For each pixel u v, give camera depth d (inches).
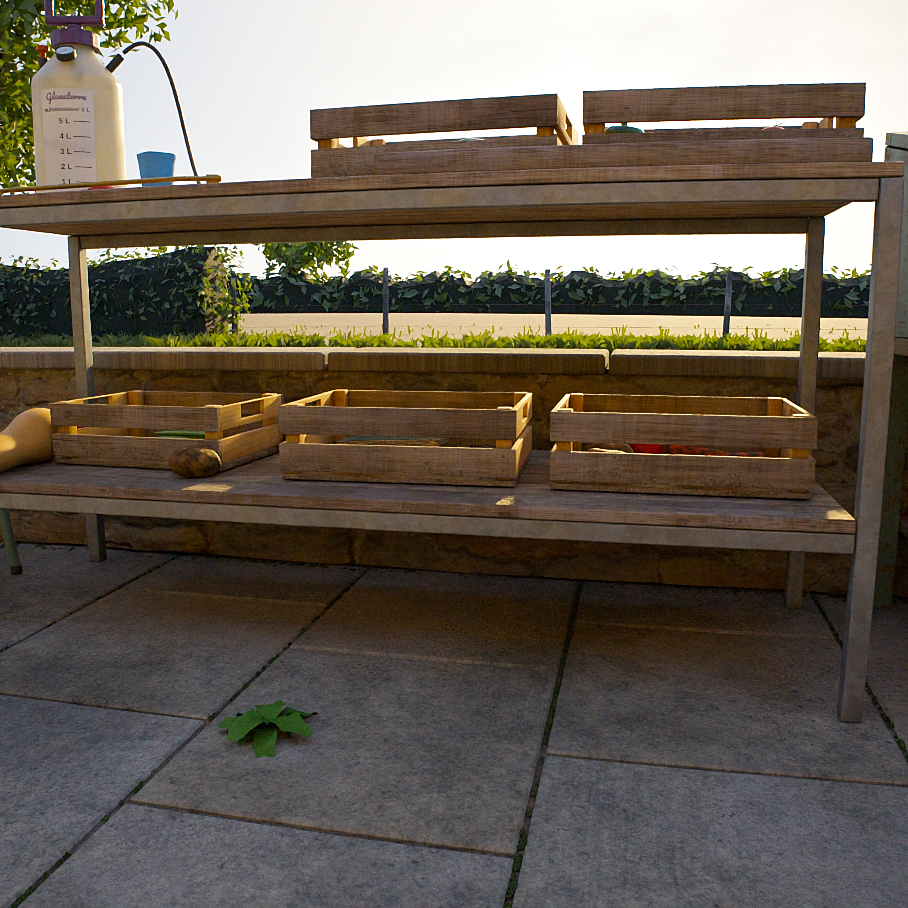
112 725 47.22
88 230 69.66
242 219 63.29
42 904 32.41
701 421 50.45
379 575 74.80
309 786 41.29
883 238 42.82
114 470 60.54
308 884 34.00
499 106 50.24
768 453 60.00
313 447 55.78
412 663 56.10
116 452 61.11
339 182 48.51
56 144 63.42
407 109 51.61
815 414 67.70
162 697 50.88
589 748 44.89
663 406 61.96
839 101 46.15
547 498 51.21
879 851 35.57
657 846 36.38
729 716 48.27
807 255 61.48
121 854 35.73
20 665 55.19
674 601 67.74
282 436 68.24
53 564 77.85
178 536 81.26
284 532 79.30
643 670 54.72
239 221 64.66
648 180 45.00
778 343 398.16
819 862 34.98
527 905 32.75
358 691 51.89
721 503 49.67
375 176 48.03
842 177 42.97
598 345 404.44
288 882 34.11
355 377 75.53
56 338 476.30
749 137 47.39
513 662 56.16
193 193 50.50
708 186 44.42
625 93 48.31
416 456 54.63
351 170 53.08
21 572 74.87
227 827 37.85
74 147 63.59
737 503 49.99
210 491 53.48
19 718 47.85
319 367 74.89
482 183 46.83
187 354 77.43
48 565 77.52
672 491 51.71
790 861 35.11
